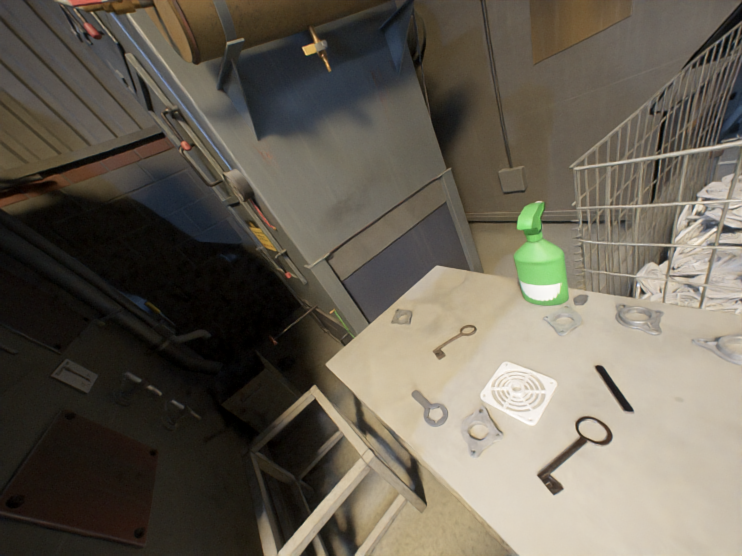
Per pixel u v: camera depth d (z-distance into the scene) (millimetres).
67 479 526
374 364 747
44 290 937
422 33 1667
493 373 578
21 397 588
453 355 660
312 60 916
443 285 907
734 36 1600
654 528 341
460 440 498
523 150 1757
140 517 578
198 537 661
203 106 779
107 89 1739
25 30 1564
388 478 787
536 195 1890
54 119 1642
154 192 1847
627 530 347
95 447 615
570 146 1570
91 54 1674
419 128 1219
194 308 2112
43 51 1603
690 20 1098
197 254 2053
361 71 1017
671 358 470
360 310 1263
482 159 1995
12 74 1553
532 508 390
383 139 1128
